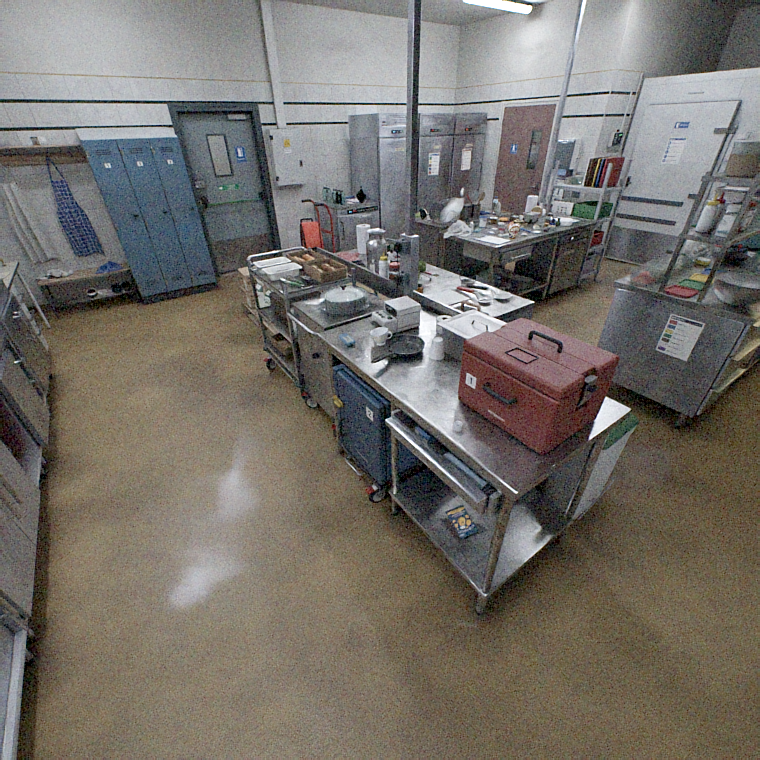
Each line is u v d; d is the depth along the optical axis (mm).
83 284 4847
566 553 1940
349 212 5548
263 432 2764
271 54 4852
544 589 1792
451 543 1783
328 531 2075
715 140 4595
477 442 1348
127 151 4087
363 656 1581
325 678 1521
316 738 1372
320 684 1505
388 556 1947
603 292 4878
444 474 1371
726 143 4163
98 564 1944
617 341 2795
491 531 1831
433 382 1669
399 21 5605
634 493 2242
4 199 4121
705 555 1915
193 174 5082
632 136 5325
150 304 4867
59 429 2841
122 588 1839
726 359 2344
